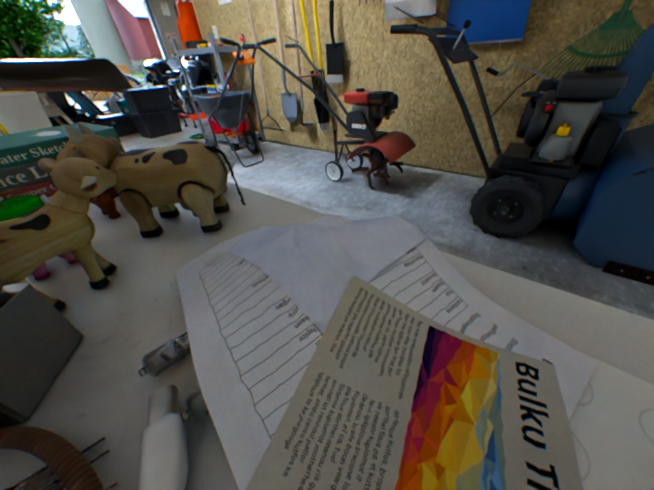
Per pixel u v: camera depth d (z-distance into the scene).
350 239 0.150
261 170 2.498
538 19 1.491
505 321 0.139
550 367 0.118
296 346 0.121
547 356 0.122
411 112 2.142
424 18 1.791
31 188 0.304
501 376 0.115
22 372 0.114
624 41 1.357
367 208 1.773
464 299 0.148
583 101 1.117
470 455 0.093
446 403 0.107
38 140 0.307
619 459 0.092
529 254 1.299
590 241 1.158
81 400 0.119
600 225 1.110
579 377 0.114
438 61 1.864
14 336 0.113
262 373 0.113
